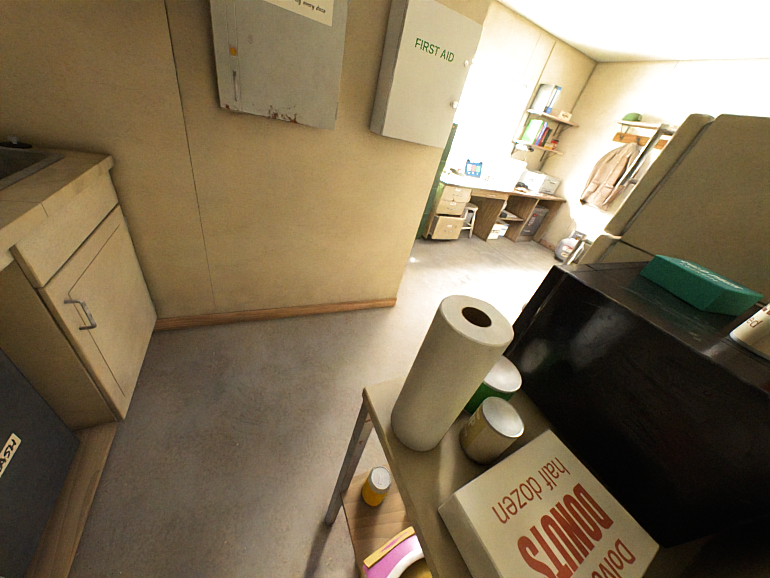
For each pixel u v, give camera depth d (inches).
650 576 14.98
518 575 11.83
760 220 25.23
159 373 49.82
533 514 13.95
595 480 16.20
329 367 59.29
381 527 28.86
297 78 36.05
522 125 147.70
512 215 158.41
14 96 32.11
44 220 24.77
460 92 46.72
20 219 22.07
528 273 129.53
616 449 17.63
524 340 23.13
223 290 57.84
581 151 151.61
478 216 158.02
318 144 48.17
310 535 36.23
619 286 19.59
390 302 81.66
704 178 28.14
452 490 16.34
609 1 88.68
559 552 12.85
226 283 57.14
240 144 43.65
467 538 13.34
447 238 134.46
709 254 28.14
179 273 52.05
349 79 44.22
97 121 35.95
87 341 31.36
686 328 16.16
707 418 13.97
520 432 16.31
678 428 14.96
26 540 26.40
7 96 31.91
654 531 16.15
